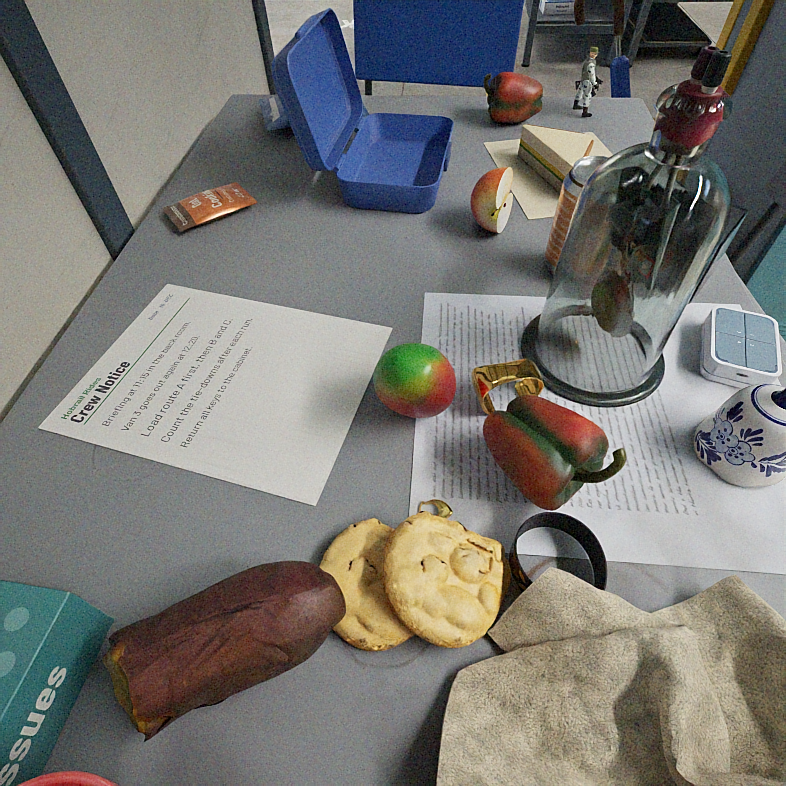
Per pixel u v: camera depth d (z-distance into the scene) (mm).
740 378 465
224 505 413
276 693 327
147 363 513
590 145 688
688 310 543
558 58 2988
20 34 537
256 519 404
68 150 615
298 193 716
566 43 3143
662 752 287
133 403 481
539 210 671
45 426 466
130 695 277
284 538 394
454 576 346
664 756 289
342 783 297
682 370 490
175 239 652
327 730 314
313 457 438
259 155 790
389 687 328
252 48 1213
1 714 271
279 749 309
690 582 365
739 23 1210
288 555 385
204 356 517
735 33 1225
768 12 1130
